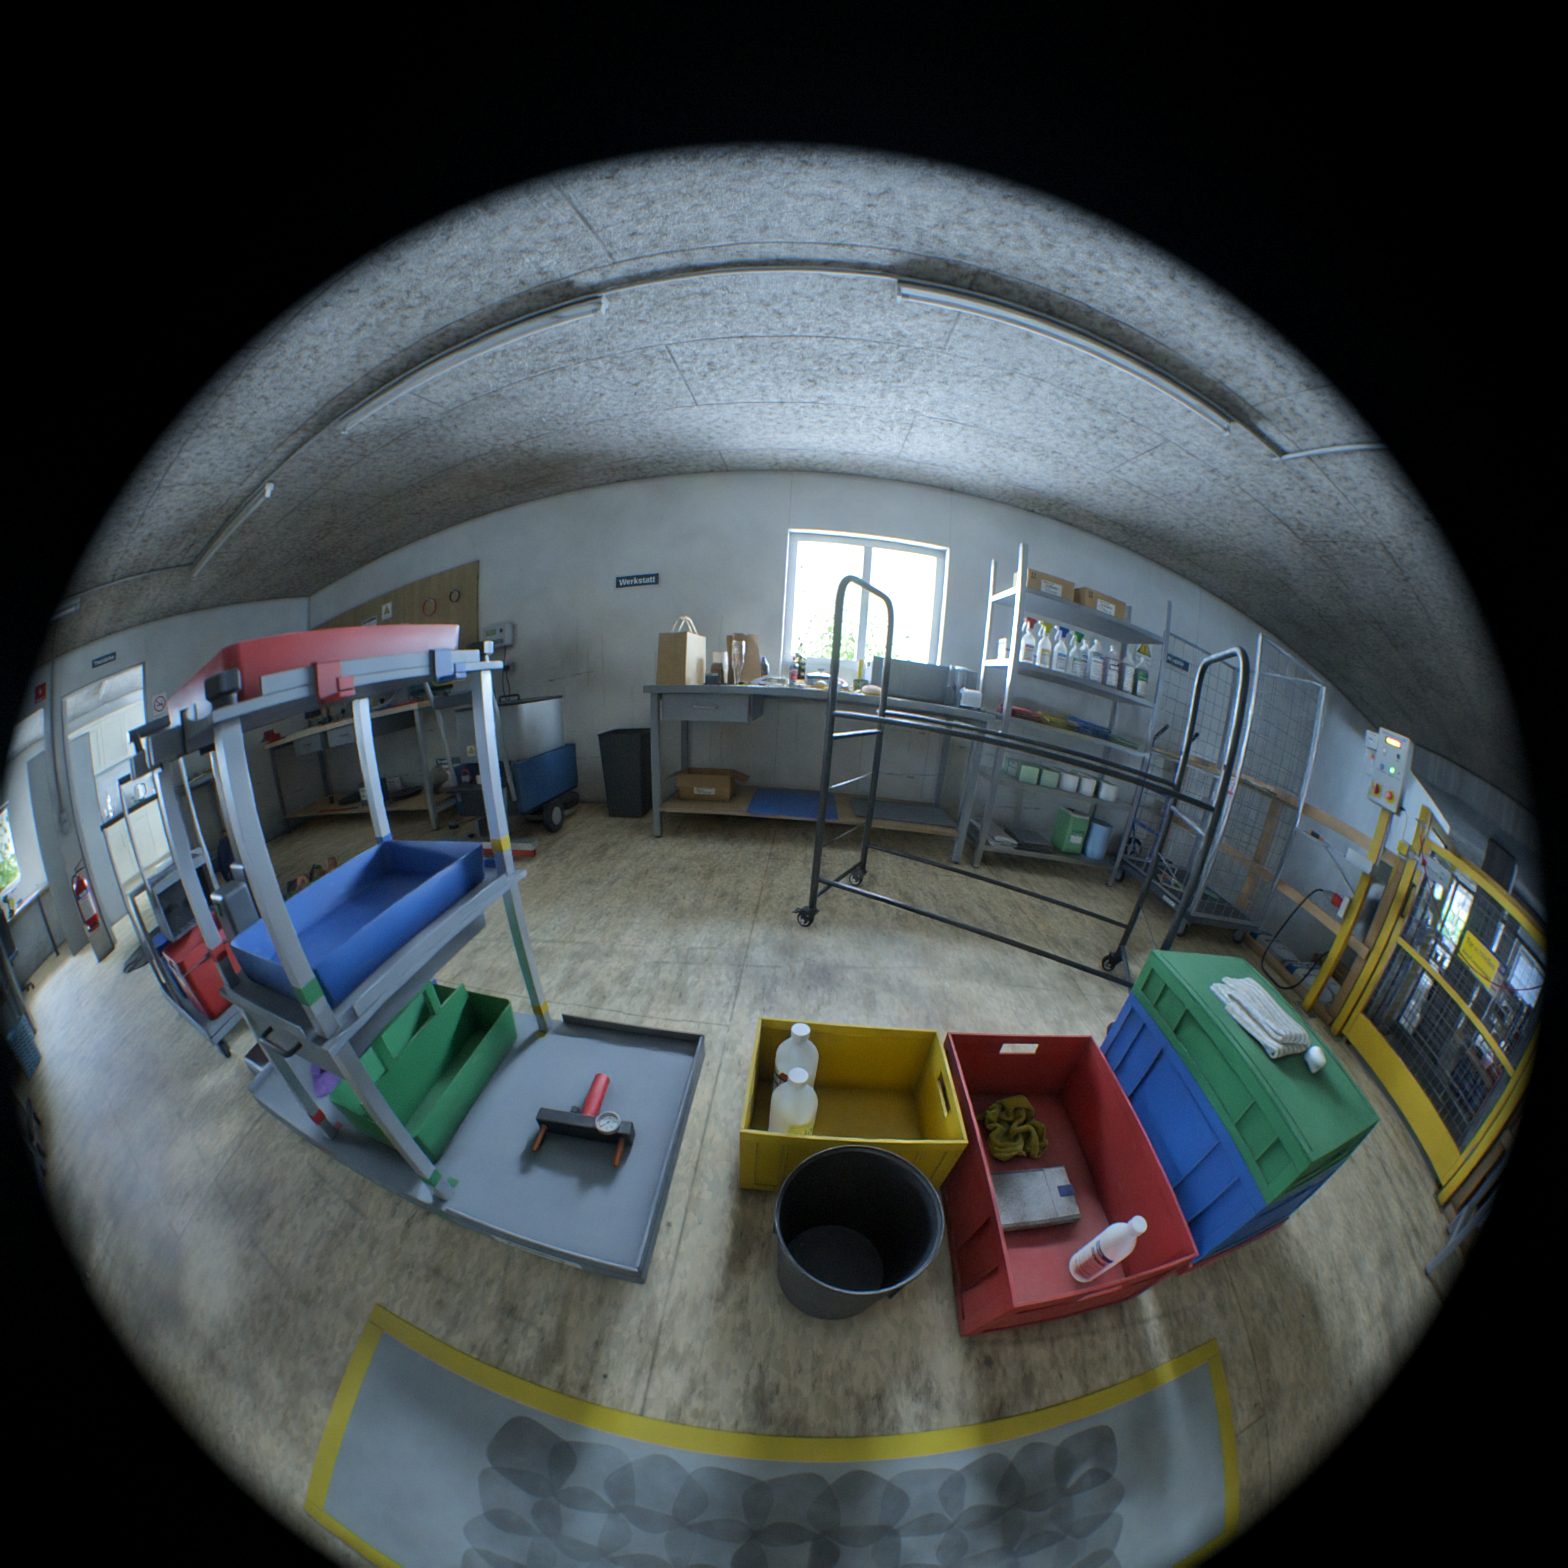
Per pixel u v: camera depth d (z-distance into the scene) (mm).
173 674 1042
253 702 210
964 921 1863
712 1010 1310
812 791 2932
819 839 1564
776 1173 785
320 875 1842
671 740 2910
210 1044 775
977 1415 400
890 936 1725
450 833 2582
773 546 2230
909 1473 323
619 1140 703
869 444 1522
